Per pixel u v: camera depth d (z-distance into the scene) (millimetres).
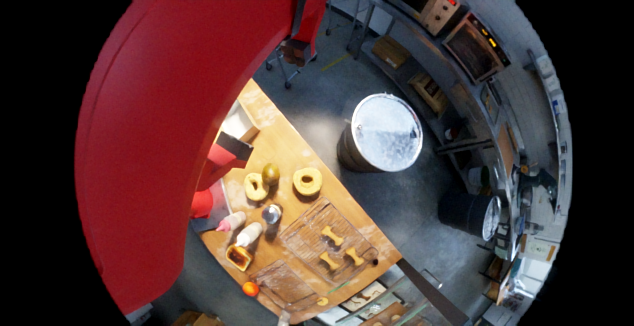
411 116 813
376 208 1480
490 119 660
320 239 569
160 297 1099
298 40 73
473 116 768
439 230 1486
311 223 572
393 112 809
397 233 1468
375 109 805
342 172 1493
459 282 1430
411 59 1389
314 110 1527
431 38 683
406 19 688
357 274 561
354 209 582
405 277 482
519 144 643
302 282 550
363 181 1494
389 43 1204
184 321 766
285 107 1519
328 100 1541
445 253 1465
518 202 607
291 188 579
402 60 1192
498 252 867
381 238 577
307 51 77
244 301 1325
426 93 1240
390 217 1478
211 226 537
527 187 508
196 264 1331
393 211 1484
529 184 517
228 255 525
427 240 1472
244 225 560
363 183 1493
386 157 788
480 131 771
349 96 1553
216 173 54
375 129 796
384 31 1436
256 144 586
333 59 1584
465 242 1486
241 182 573
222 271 1352
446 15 429
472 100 695
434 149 1528
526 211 632
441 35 700
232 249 529
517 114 550
